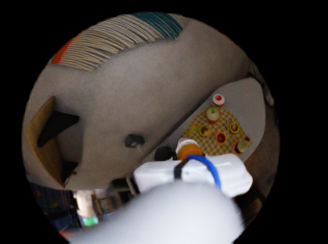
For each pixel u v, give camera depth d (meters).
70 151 0.325
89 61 0.103
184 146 0.170
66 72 0.075
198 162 0.117
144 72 0.226
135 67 0.198
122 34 0.061
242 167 0.051
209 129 0.283
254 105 0.112
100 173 0.738
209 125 0.313
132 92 0.279
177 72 0.261
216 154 0.276
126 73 0.205
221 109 0.268
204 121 0.332
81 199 5.119
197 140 0.350
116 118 0.346
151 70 0.227
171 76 0.273
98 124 0.319
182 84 0.326
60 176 0.237
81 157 0.415
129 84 0.246
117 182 1.071
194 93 0.405
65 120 0.171
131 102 0.316
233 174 0.053
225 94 0.243
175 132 0.441
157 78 0.265
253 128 0.137
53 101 0.101
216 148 0.279
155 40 0.115
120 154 0.609
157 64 0.211
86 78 0.146
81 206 4.474
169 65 0.224
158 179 0.099
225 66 0.219
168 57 0.191
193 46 0.136
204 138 0.326
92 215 4.595
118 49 0.116
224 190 0.050
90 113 0.257
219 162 0.090
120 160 0.689
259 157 0.305
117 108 0.308
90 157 0.464
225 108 0.252
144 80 0.255
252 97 0.110
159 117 0.469
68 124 0.182
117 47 0.100
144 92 0.301
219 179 0.056
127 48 0.124
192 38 0.092
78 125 0.259
